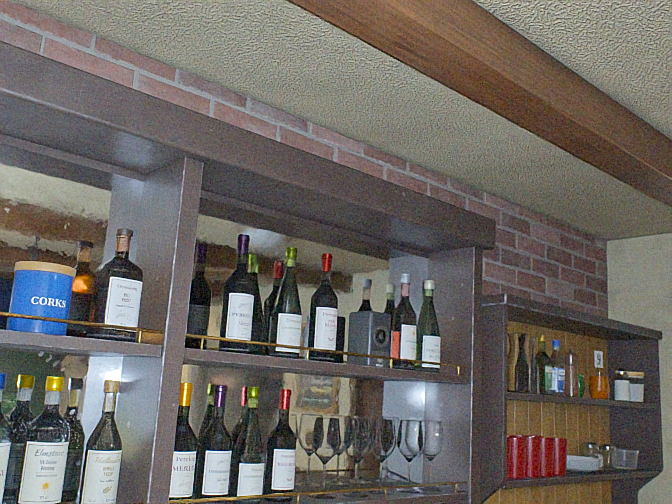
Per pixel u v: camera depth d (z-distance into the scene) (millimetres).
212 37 1595
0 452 1238
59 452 1318
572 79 1637
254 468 1609
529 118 1629
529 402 2654
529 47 1515
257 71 1752
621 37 1492
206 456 1542
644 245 3155
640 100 1788
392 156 2294
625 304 3171
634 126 1853
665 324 3020
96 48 1613
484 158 2279
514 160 2281
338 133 2133
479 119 1968
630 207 2730
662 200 2196
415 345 2065
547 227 2936
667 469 2904
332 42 1585
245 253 1685
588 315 2567
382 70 1707
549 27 1469
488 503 2406
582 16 1421
